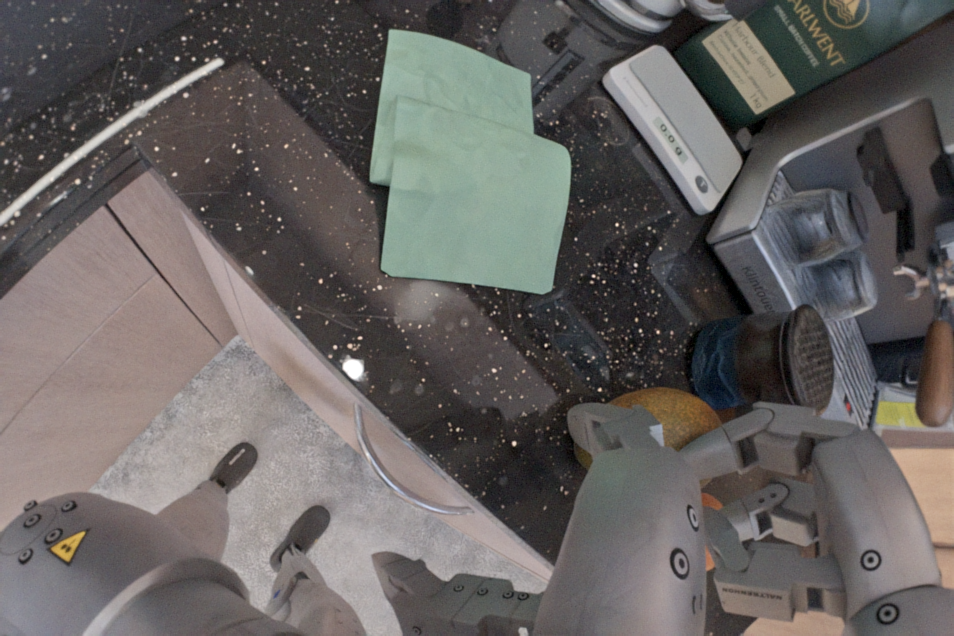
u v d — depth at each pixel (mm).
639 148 375
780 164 374
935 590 93
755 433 203
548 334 300
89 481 716
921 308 363
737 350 311
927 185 287
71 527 110
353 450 1092
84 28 186
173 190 210
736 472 376
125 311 382
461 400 267
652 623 85
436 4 302
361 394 244
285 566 788
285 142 239
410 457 433
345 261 247
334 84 257
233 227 222
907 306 376
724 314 395
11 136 165
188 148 214
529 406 286
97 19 190
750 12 308
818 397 279
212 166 219
